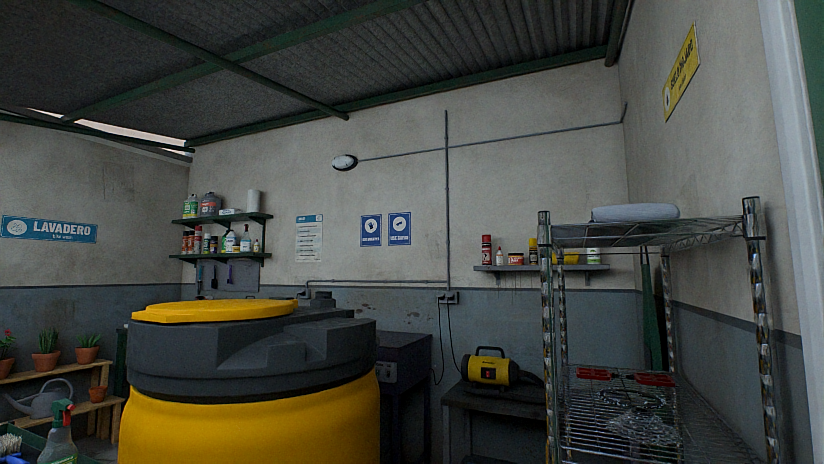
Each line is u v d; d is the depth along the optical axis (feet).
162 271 12.262
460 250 8.738
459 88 9.201
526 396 6.556
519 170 8.360
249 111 10.500
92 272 10.442
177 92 9.003
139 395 3.803
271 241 11.274
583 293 7.542
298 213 10.943
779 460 1.865
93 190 10.565
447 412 6.813
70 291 9.947
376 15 5.841
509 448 7.807
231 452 3.440
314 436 3.772
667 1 3.776
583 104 7.935
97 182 10.667
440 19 6.425
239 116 11.009
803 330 1.700
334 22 6.096
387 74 8.691
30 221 9.250
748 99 2.209
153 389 3.612
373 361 4.756
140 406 3.756
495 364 7.291
